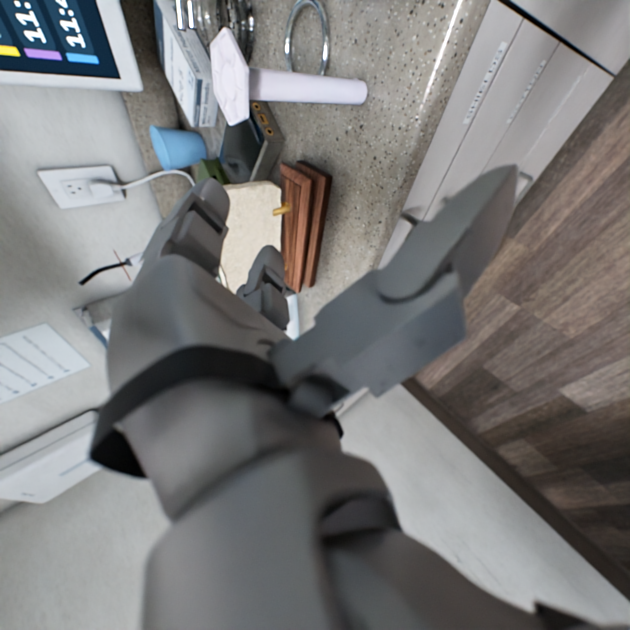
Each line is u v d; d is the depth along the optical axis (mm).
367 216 277
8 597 821
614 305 797
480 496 1241
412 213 344
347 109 242
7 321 573
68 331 675
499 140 376
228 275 310
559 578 1083
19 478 760
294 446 54
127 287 702
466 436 1426
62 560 890
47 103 416
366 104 226
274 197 282
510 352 1098
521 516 1213
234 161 379
